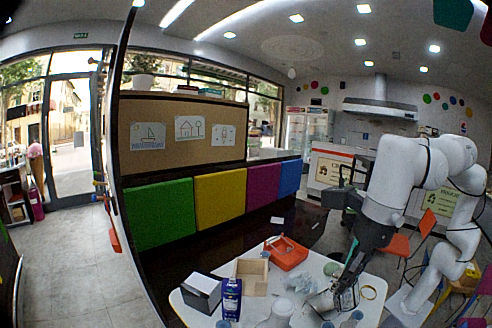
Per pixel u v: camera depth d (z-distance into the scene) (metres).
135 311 0.849
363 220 0.246
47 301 0.428
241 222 1.553
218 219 1.286
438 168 0.175
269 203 1.817
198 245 1.191
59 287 0.650
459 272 0.216
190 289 0.400
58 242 1.133
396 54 2.238
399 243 1.148
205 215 1.188
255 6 1.879
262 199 1.639
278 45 3.242
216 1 1.659
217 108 1.160
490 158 1.567
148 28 2.168
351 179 2.218
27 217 1.036
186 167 1.091
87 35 1.376
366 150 2.495
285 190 1.920
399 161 0.194
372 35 1.977
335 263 0.575
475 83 1.248
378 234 0.222
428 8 0.682
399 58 2.336
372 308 0.390
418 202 1.956
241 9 1.887
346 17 1.744
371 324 0.329
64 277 0.783
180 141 1.019
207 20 2.168
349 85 4.409
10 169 0.718
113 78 0.332
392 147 0.201
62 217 1.598
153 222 0.906
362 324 0.339
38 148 1.524
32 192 1.149
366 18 1.588
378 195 0.223
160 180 0.940
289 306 0.203
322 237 2.090
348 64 3.556
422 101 3.019
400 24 1.344
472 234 0.211
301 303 0.462
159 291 0.730
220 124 1.207
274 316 0.197
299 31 2.516
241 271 0.587
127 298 0.935
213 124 1.164
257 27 2.536
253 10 1.991
